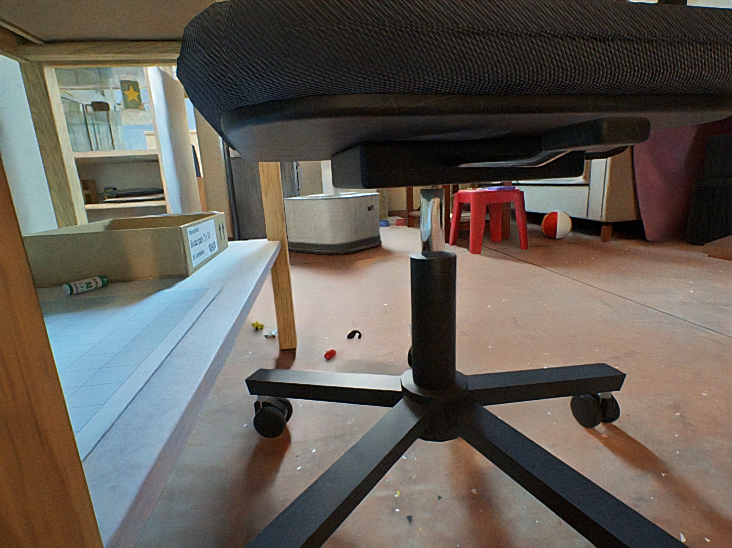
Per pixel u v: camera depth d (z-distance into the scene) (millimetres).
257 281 501
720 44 222
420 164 343
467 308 1139
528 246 2040
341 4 173
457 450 553
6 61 715
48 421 95
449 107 212
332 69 181
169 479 525
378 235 2278
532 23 193
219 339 312
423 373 466
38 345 94
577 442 556
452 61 190
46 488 93
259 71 183
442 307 442
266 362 858
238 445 587
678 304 1084
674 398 649
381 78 189
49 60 719
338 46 176
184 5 588
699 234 1831
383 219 3496
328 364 833
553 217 2156
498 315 1070
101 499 155
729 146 1683
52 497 94
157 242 525
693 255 1653
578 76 212
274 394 578
